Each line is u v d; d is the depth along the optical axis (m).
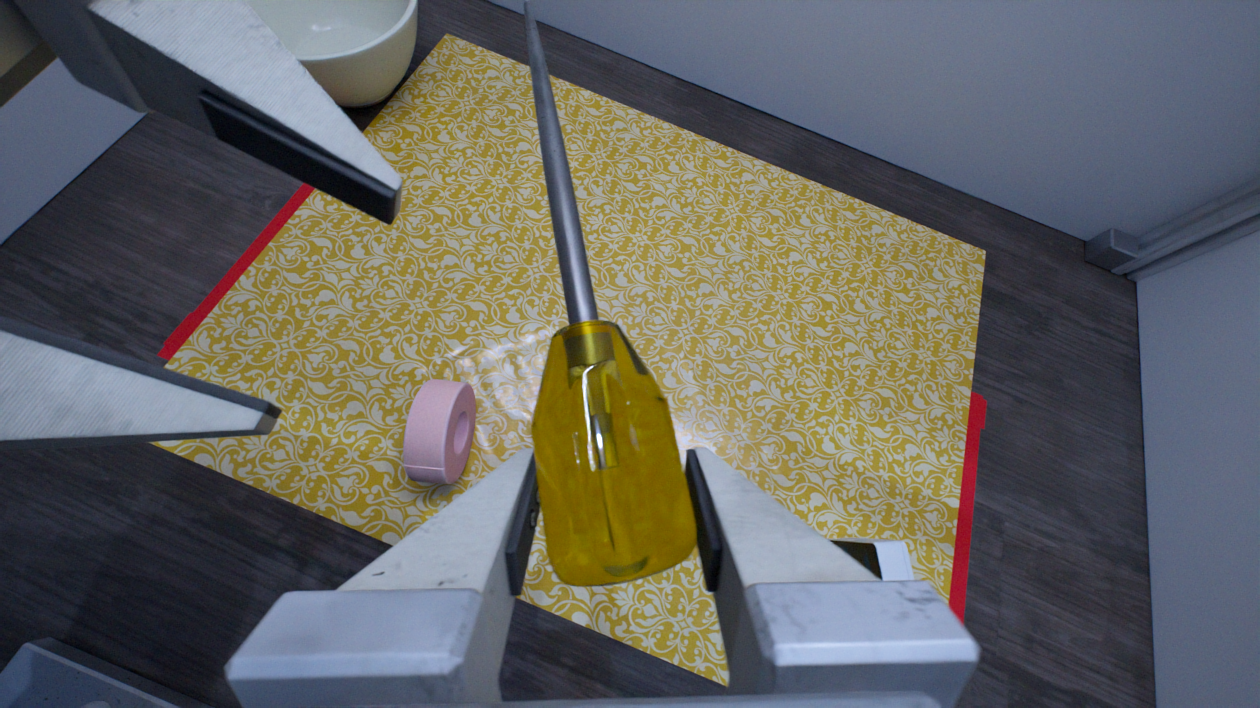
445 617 0.058
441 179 0.409
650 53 0.479
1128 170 0.411
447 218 0.396
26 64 0.079
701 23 0.434
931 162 0.471
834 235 0.444
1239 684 0.299
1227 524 0.335
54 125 0.344
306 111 0.080
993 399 0.405
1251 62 0.322
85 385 0.060
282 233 0.372
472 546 0.075
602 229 0.412
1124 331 0.450
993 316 0.436
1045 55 0.361
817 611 0.060
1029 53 0.363
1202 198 0.409
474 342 0.361
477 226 0.397
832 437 0.372
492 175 0.417
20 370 0.057
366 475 0.319
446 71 0.452
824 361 0.395
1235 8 0.303
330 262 0.369
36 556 0.281
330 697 0.054
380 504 0.314
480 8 0.490
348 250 0.374
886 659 0.055
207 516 0.299
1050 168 0.433
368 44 0.346
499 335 0.366
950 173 0.474
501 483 0.093
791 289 0.416
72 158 0.361
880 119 0.452
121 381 0.062
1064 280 0.463
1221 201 0.398
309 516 0.307
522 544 0.085
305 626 0.057
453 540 0.076
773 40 0.424
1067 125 0.397
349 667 0.053
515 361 0.360
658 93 0.480
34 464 0.297
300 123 0.080
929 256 0.450
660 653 0.304
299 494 0.309
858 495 0.358
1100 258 0.466
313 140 0.080
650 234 0.417
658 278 0.402
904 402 0.391
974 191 0.481
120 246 0.353
